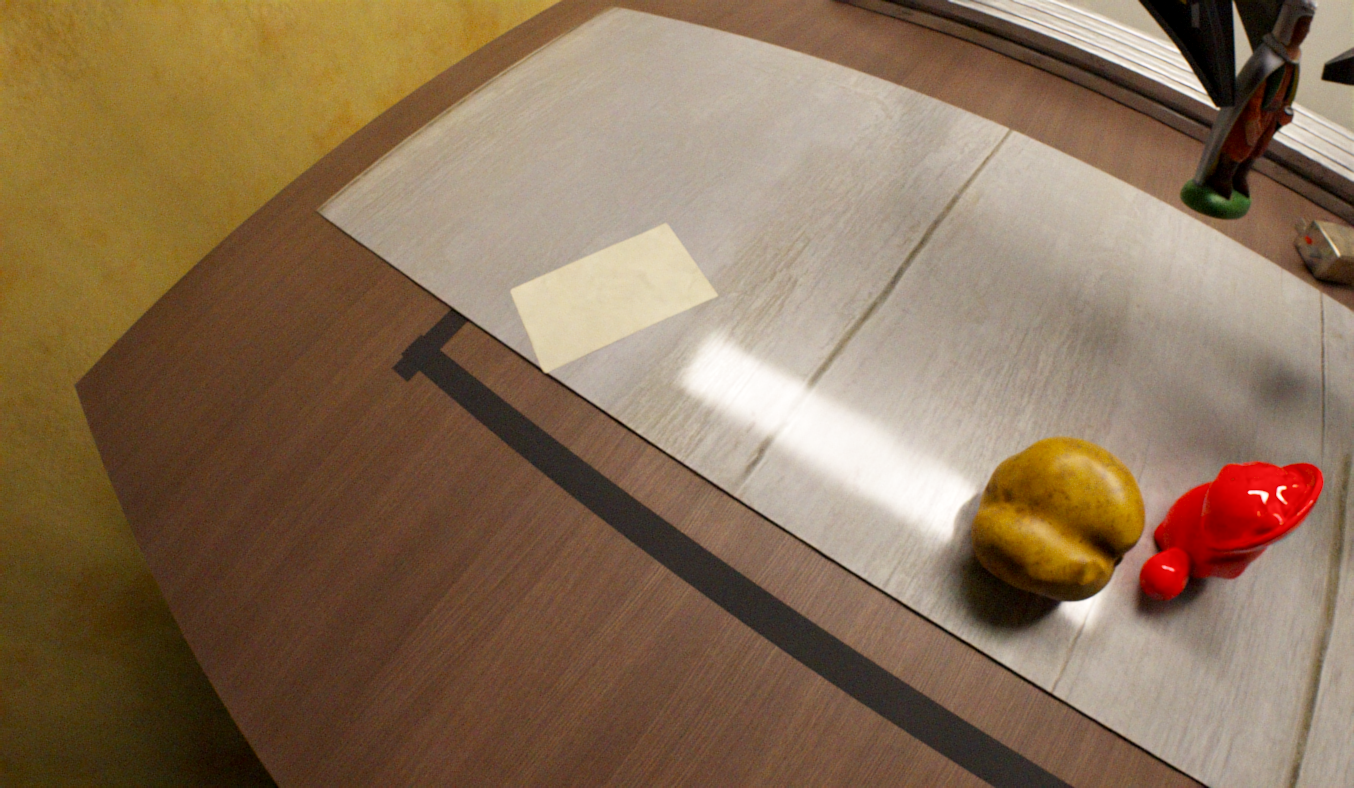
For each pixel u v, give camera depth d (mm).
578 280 386
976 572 270
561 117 494
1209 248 371
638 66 533
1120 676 233
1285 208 396
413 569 293
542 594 284
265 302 411
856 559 279
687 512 302
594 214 420
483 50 593
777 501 299
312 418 349
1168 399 308
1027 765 221
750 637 266
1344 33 550
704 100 490
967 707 239
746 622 270
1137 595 252
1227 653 229
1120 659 237
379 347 375
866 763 231
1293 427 288
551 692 258
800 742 239
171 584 292
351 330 385
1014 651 247
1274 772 194
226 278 434
